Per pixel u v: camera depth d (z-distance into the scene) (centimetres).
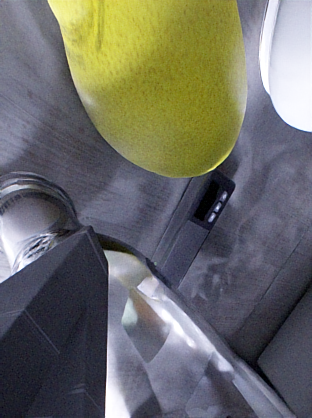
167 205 25.0
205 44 13.1
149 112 13.7
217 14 13.3
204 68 13.4
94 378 6.0
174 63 12.8
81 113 17.9
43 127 17.3
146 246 26.3
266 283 42.0
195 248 27.4
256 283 40.5
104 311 6.9
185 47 12.8
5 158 17.2
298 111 20.5
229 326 43.8
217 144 16.0
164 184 23.6
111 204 22.2
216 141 15.8
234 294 39.1
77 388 5.5
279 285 44.5
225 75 14.1
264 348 56.8
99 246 7.2
